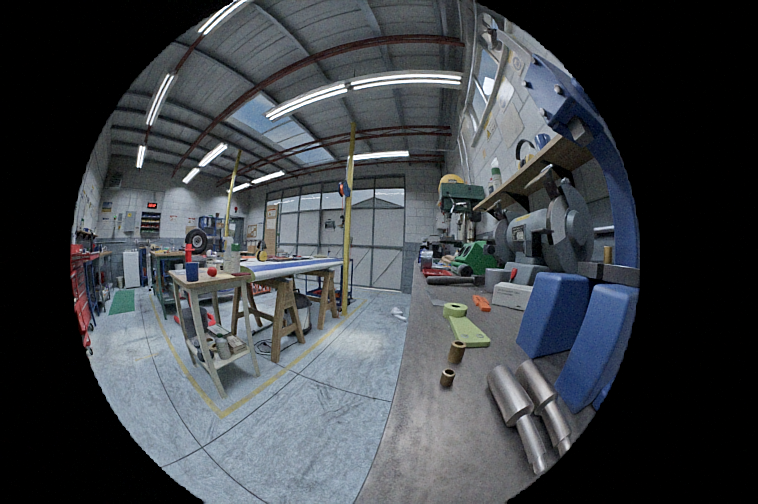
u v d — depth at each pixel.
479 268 0.577
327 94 1.390
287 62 0.980
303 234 4.852
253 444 0.418
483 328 0.161
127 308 0.899
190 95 0.822
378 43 0.669
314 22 0.439
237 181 4.653
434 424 0.055
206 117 1.402
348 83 1.206
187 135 1.670
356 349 1.583
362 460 0.442
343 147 3.287
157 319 1.157
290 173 4.464
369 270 4.314
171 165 2.290
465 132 1.389
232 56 0.571
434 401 0.072
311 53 0.904
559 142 0.150
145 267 2.149
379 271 4.231
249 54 0.665
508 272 0.298
